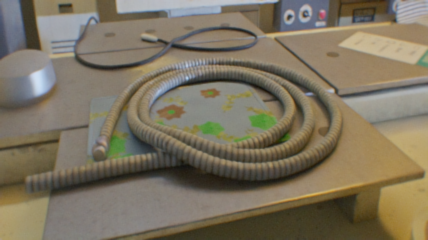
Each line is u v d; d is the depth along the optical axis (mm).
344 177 354
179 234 371
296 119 446
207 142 354
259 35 715
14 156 422
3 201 411
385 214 395
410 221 386
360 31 737
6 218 389
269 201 326
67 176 336
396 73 562
